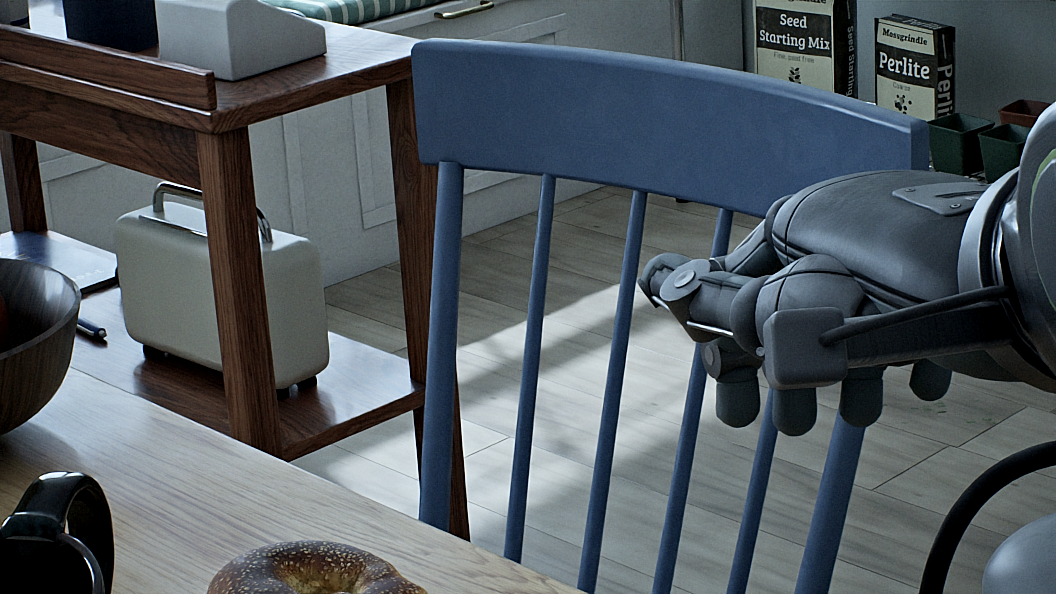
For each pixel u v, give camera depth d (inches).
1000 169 137.23
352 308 138.77
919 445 113.99
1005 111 143.46
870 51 159.96
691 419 53.33
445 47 55.93
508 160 56.24
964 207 23.53
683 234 149.00
